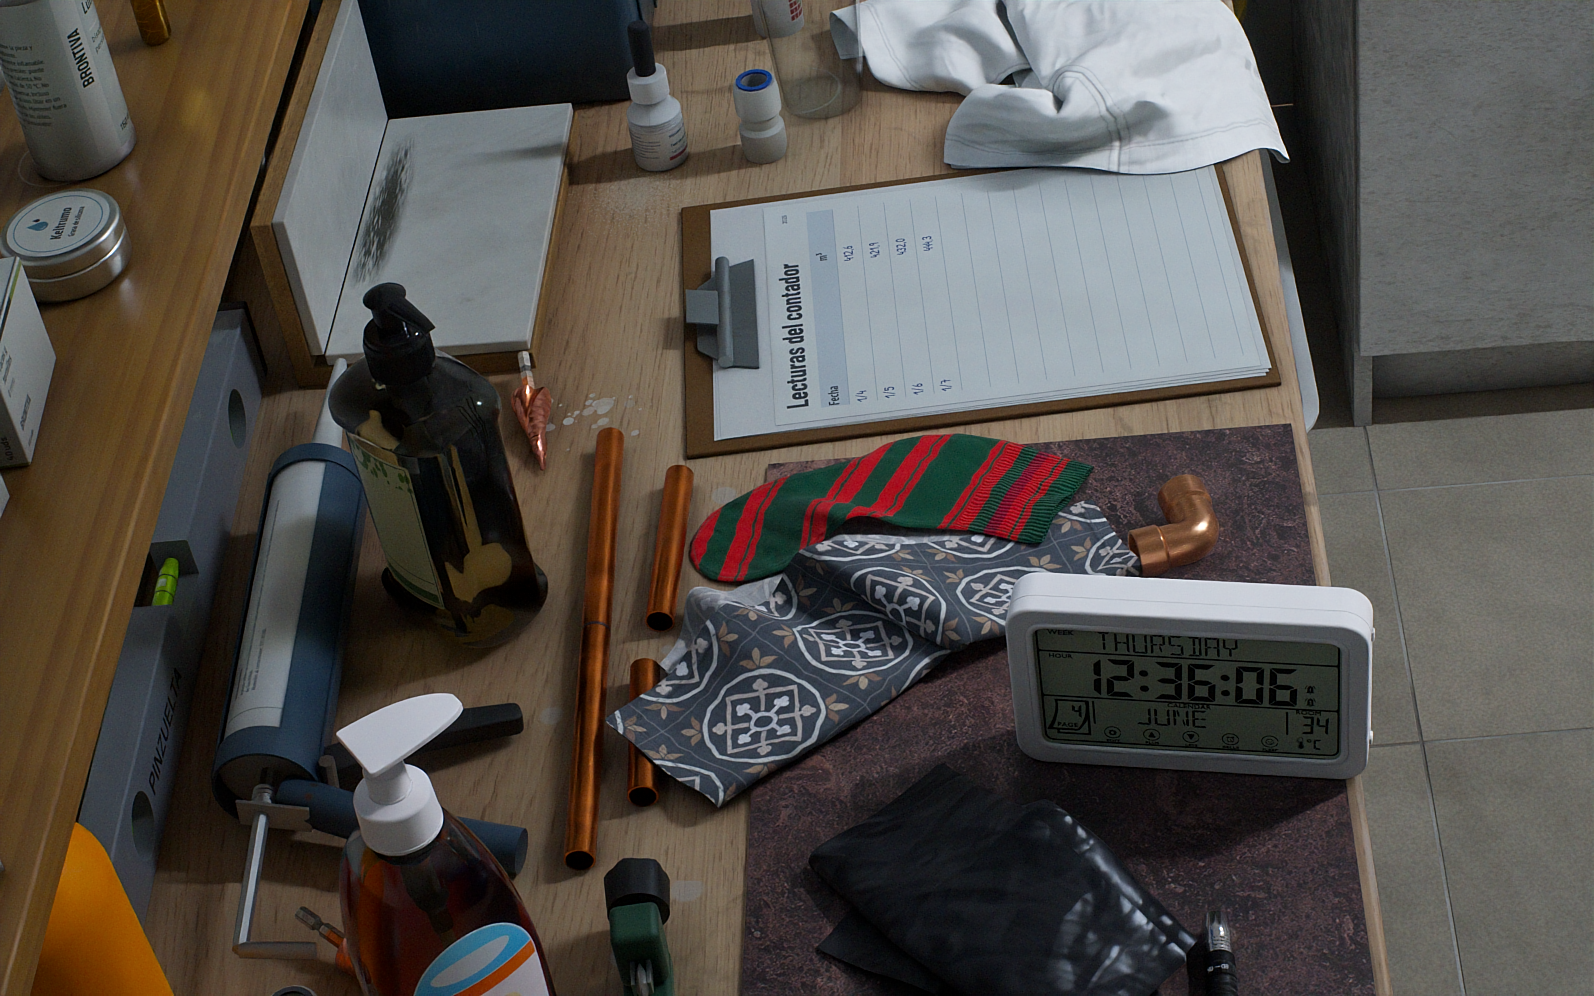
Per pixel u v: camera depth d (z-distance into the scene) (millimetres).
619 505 1491
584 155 1748
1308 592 1243
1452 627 2575
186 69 1331
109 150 1268
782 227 1658
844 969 1248
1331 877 1251
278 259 1550
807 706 1351
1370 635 1235
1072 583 1266
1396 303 2664
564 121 1743
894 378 1543
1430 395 2816
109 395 1149
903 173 1691
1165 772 1310
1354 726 1266
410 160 1733
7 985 919
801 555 1419
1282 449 1465
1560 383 2801
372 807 1104
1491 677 2523
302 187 1573
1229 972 1204
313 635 1390
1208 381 1510
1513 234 2605
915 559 1416
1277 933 1232
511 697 1404
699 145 1740
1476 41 2463
